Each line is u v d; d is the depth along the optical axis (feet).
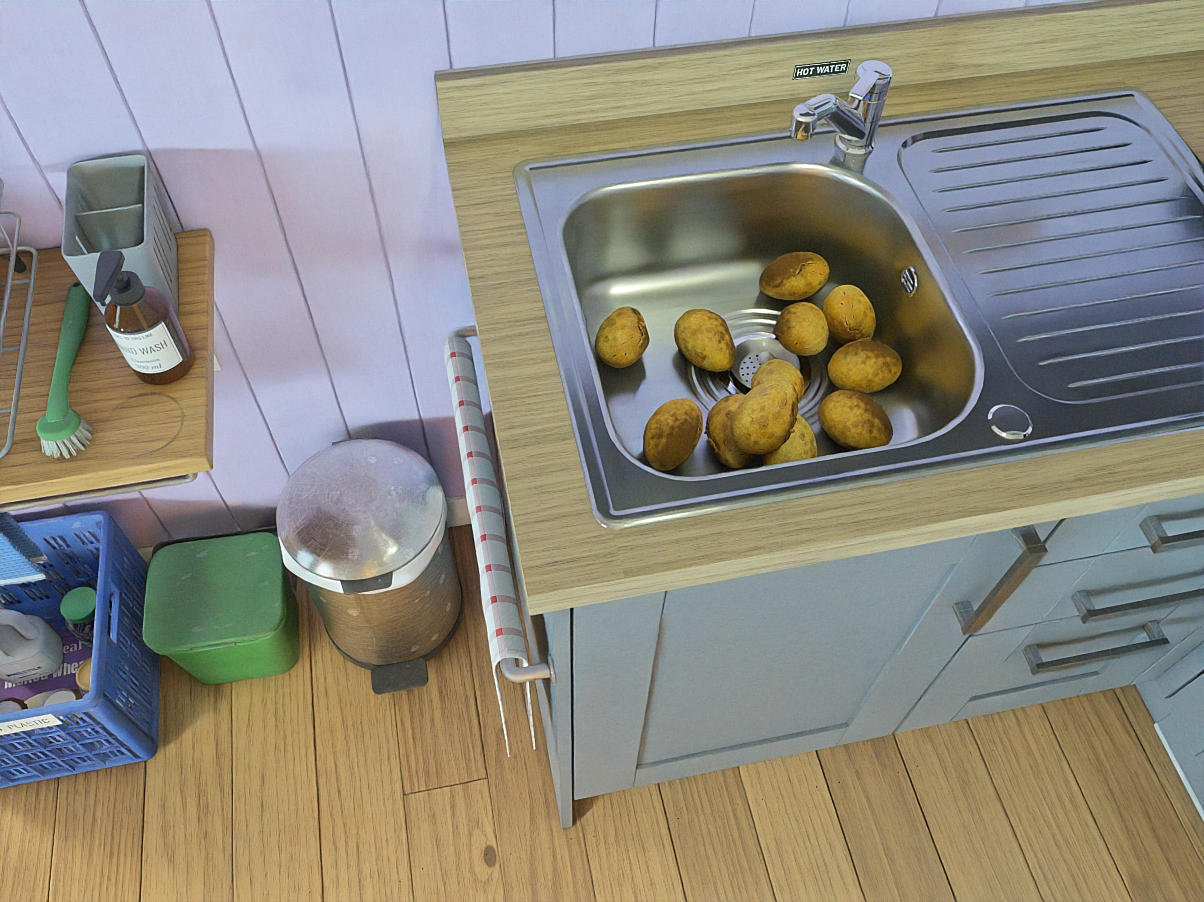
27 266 3.927
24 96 3.458
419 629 5.489
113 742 5.213
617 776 4.725
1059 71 4.216
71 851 5.210
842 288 3.837
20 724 4.765
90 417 3.533
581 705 3.839
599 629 3.289
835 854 5.278
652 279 4.130
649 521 2.956
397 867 5.200
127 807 5.338
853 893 5.173
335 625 5.402
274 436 5.255
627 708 3.975
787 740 4.818
